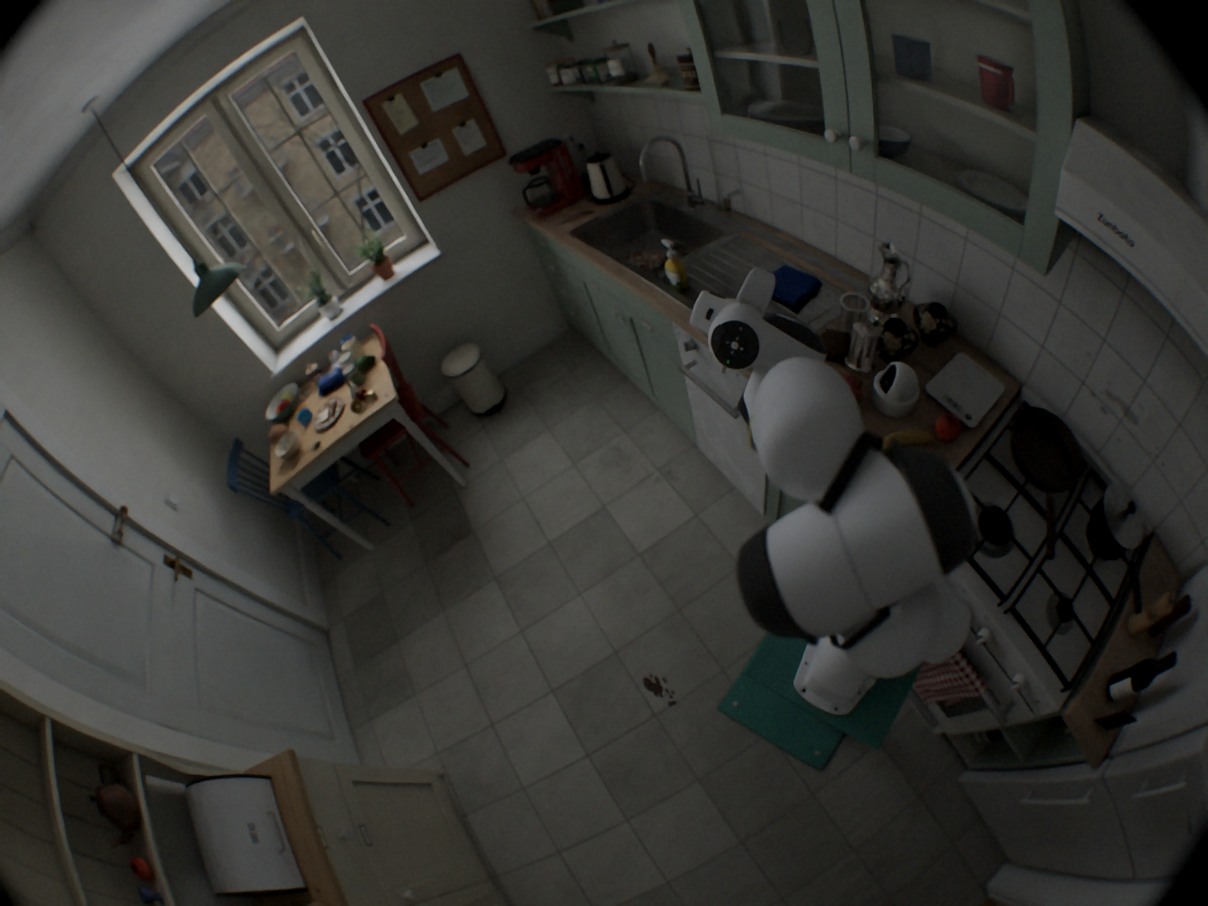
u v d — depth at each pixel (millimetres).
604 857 1307
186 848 631
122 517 1142
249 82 1226
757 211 1505
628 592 1878
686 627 1725
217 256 1732
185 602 1333
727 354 615
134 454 1376
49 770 282
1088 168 211
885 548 290
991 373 912
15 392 674
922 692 972
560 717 1668
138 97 759
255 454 2343
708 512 1962
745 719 1454
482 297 2491
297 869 736
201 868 620
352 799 1063
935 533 269
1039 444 764
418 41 1361
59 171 639
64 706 519
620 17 1221
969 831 881
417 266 2171
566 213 1985
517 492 2330
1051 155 303
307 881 718
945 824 950
